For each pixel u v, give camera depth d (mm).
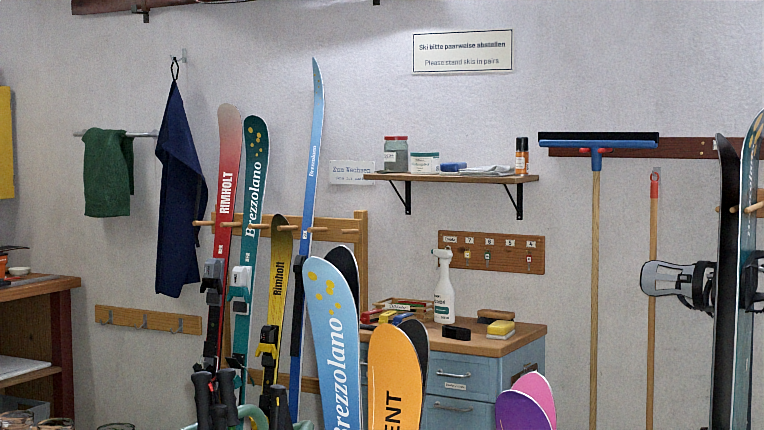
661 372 3455
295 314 3955
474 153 3722
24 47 4789
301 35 4041
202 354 4170
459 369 3376
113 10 4437
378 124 3905
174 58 4273
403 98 3844
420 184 3839
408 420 1723
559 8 3523
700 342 3383
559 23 3527
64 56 4670
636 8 3395
